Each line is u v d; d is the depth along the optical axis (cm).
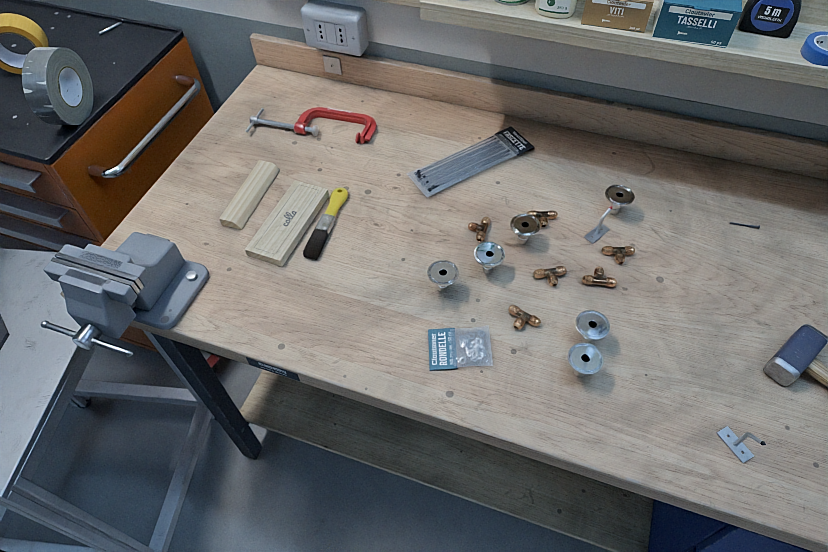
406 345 90.4
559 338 90.5
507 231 103.6
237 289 97.4
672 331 90.8
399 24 116.8
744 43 86.0
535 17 91.4
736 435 80.8
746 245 100.5
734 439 80.2
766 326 90.9
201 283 97.1
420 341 90.7
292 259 101.0
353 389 86.3
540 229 103.7
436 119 122.2
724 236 101.8
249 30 130.7
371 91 128.4
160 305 94.1
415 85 124.5
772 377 85.2
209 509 163.6
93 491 167.3
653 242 101.3
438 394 85.4
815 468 77.9
